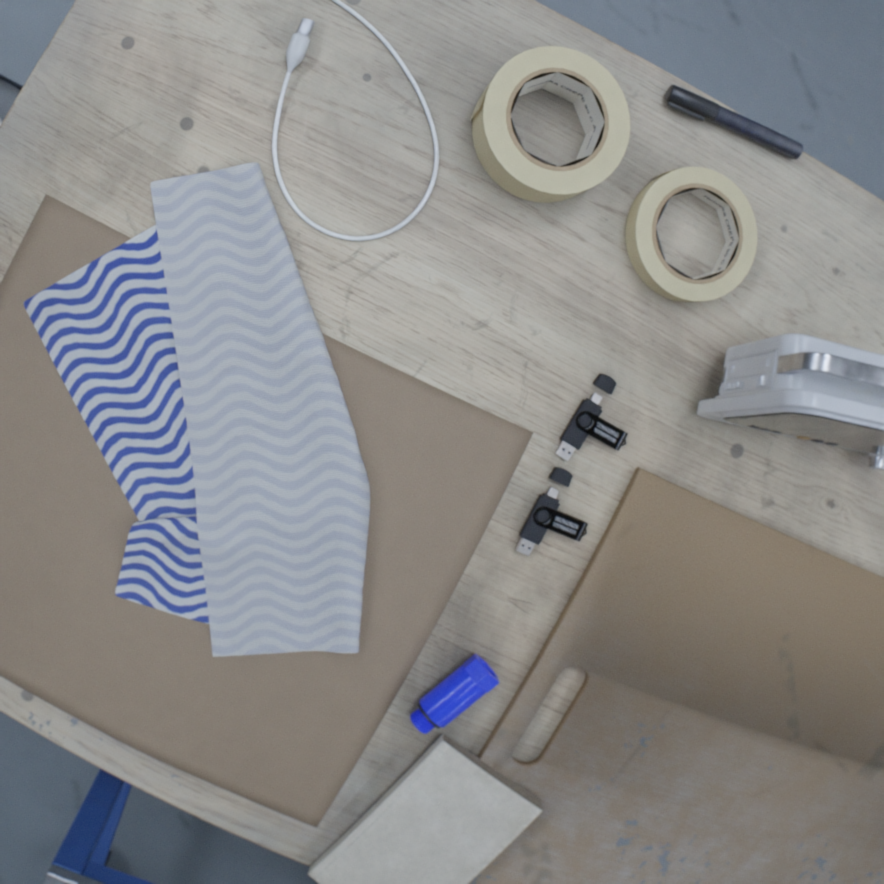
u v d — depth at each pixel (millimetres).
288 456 627
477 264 655
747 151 667
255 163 659
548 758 577
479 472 627
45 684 600
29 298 652
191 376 639
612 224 658
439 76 680
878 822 548
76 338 647
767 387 540
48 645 606
